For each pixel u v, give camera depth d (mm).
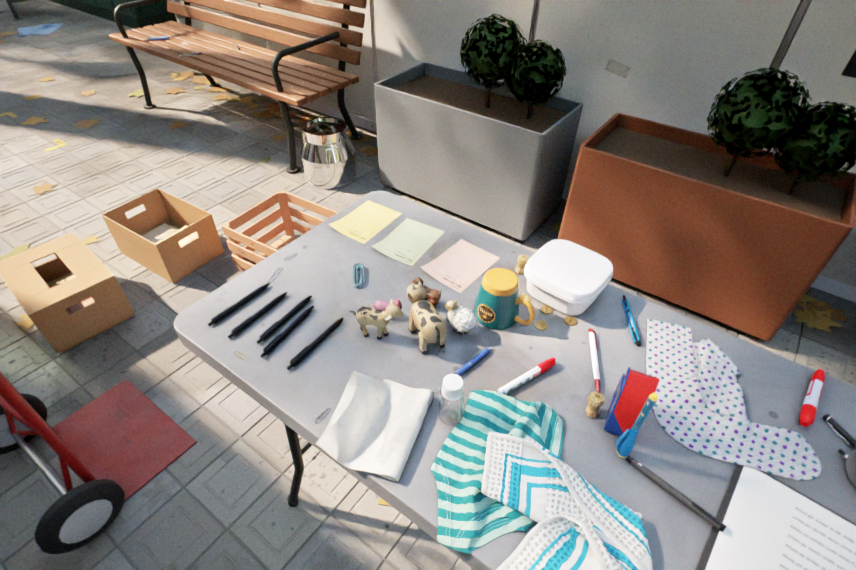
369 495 1414
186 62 2829
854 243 1951
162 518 1355
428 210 1195
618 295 979
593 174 1896
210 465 1473
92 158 2876
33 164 2806
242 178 2737
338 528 1344
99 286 1765
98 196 2571
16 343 1813
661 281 1972
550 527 622
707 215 1723
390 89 2268
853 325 1963
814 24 1673
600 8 2034
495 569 603
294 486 1305
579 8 2081
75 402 1631
